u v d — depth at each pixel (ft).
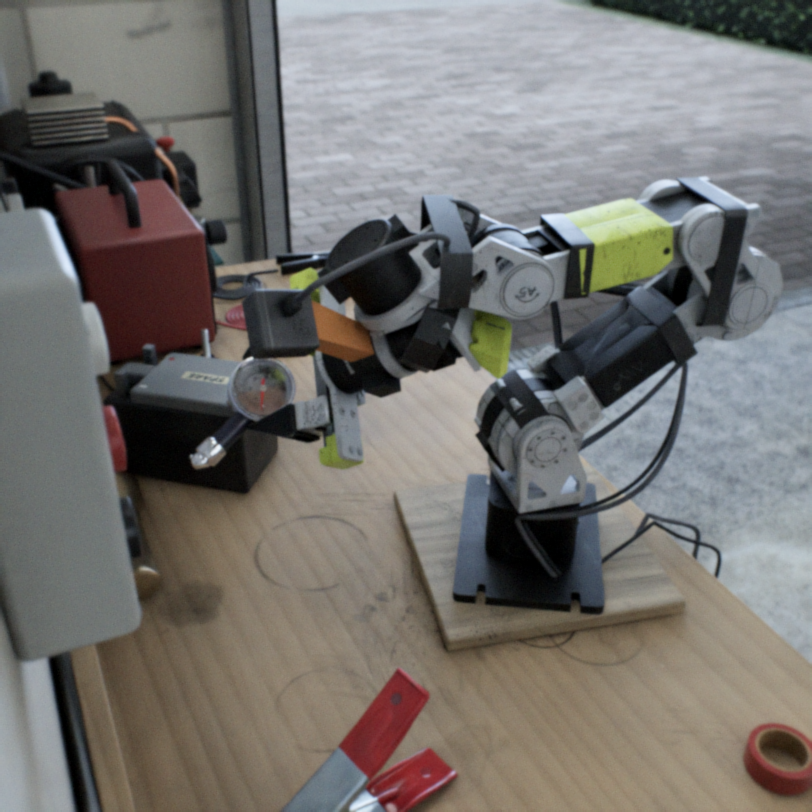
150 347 3.204
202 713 2.333
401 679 1.987
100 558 1.247
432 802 2.121
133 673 2.444
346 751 1.958
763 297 2.460
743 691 2.409
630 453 8.104
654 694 2.398
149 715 2.327
